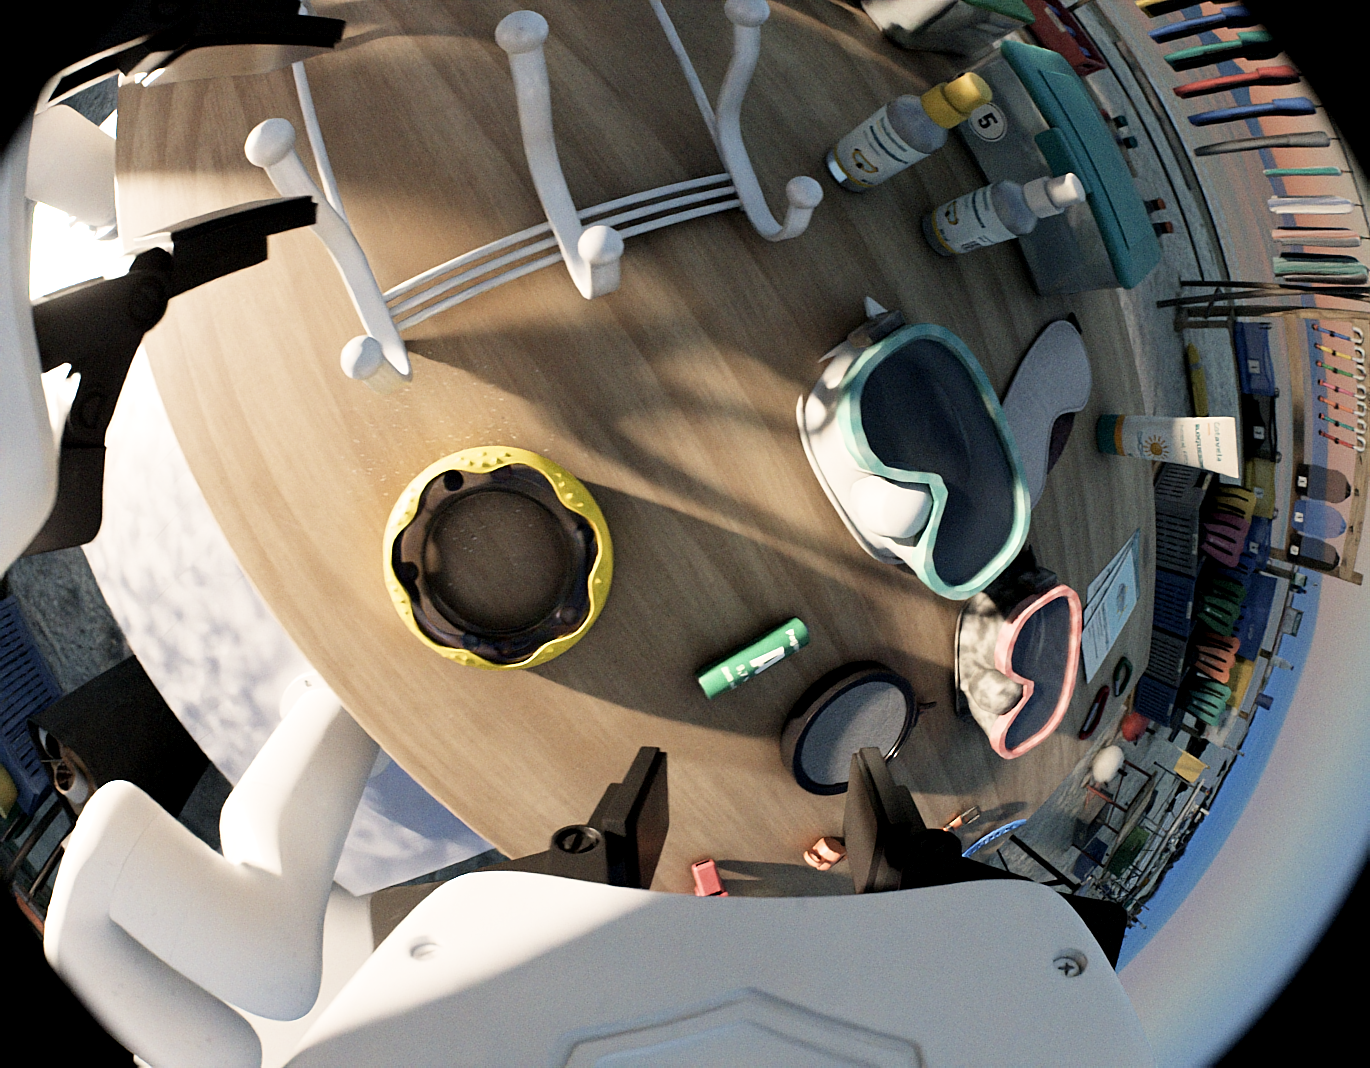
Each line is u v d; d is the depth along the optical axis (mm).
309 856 193
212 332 157
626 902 54
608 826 92
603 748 256
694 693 265
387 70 149
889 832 82
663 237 214
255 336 166
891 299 254
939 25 199
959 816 380
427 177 176
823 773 285
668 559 246
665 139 203
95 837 64
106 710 420
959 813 384
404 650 217
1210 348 1917
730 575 257
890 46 219
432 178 177
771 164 220
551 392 216
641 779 109
